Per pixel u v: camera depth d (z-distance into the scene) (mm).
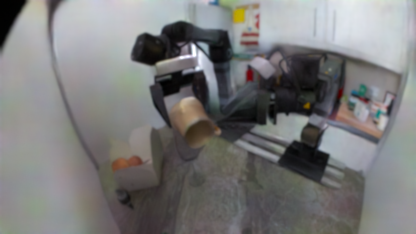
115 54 508
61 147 233
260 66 250
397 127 329
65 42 262
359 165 929
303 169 567
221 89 650
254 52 1628
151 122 838
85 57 388
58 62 277
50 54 201
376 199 340
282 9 921
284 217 443
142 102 744
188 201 498
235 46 1725
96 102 526
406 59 236
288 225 420
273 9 961
